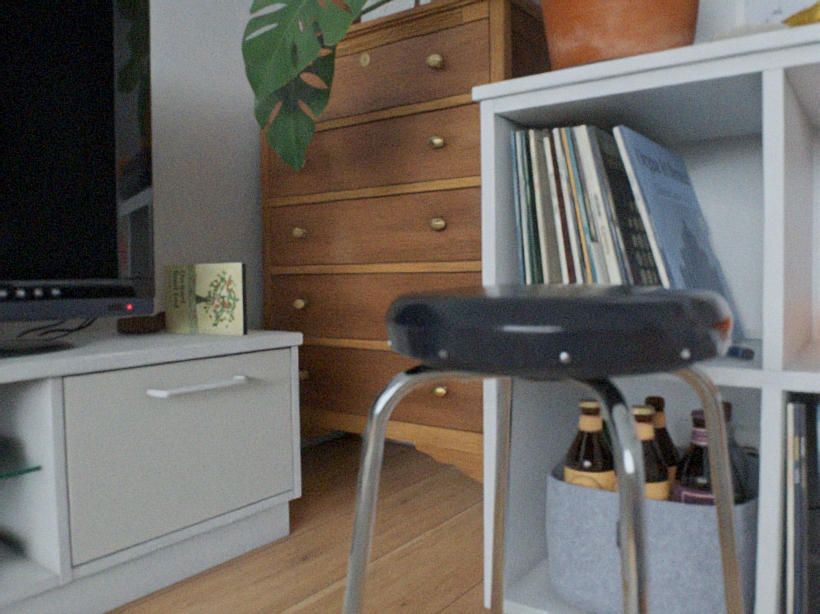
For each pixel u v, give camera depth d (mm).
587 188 891
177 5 1625
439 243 1474
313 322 1709
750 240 1107
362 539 615
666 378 802
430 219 1485
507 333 493
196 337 1226
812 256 1019
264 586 1094
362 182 1595
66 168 1028
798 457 751
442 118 1456
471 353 512
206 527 1139
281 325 1779
